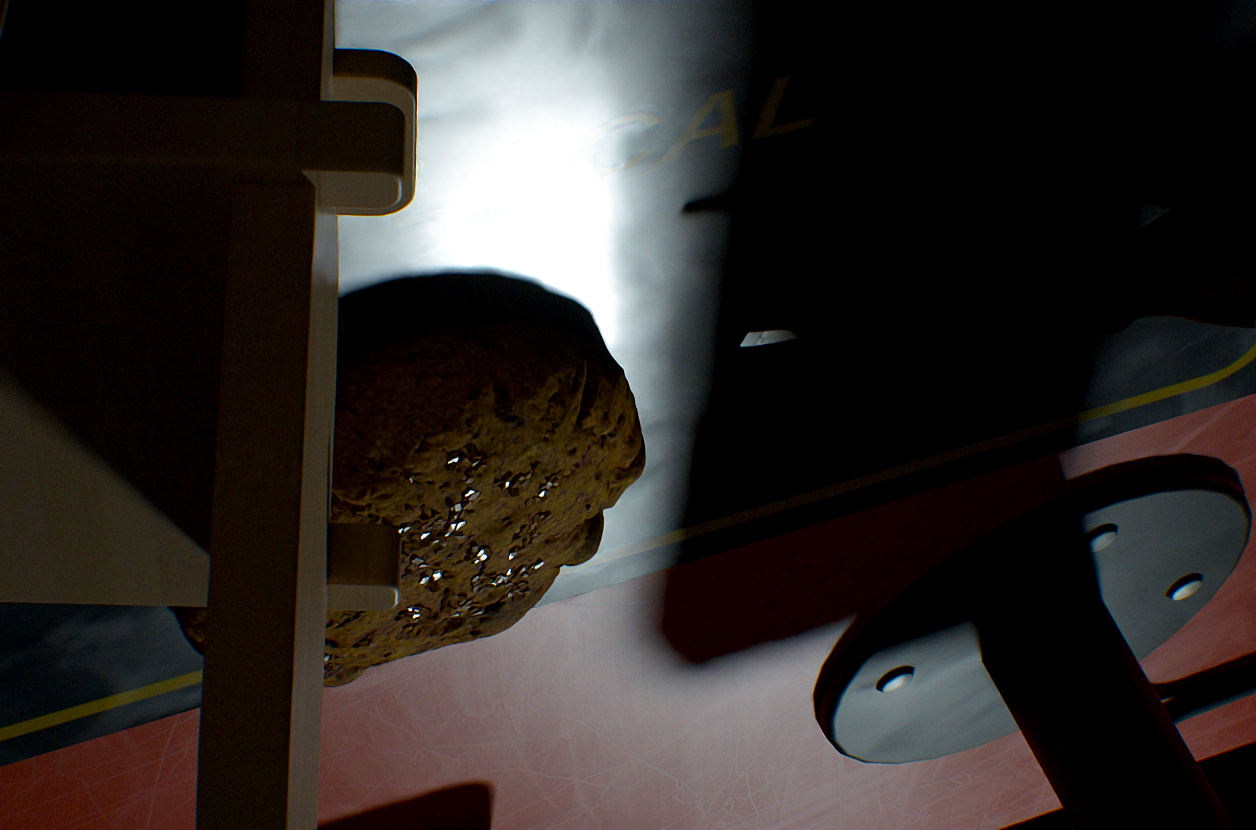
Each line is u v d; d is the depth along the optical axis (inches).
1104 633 29.20
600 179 21.08
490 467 21.88
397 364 21.35
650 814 29.76
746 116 21.22
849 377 24.63
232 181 16.29
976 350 25.16
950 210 23.30
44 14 17.55
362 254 20.61
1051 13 21.81
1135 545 29.06
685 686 27.91
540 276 21.69
